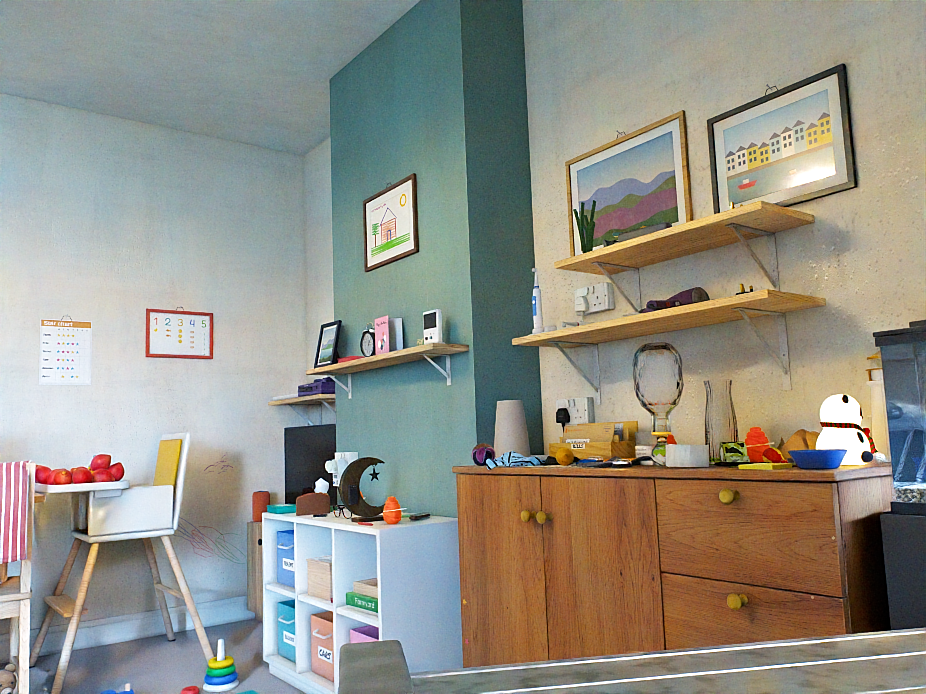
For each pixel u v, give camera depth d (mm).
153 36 3074
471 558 2298
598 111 2535
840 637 462
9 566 3324
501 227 2685
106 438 3613
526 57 2841
